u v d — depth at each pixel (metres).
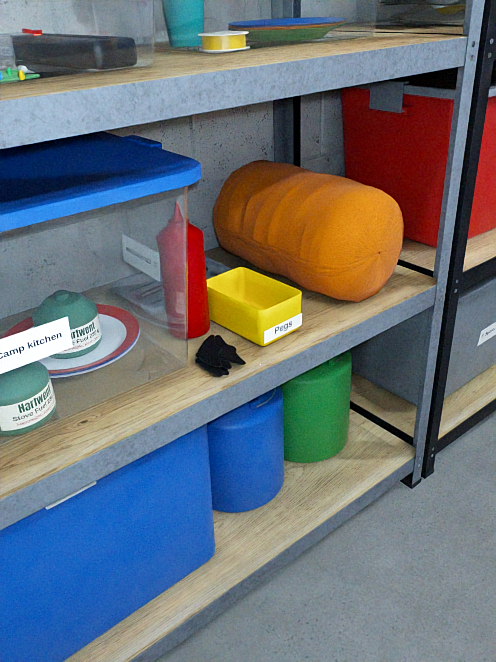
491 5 1.016
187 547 1.154
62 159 0.909
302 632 1.190
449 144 1.139
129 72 0.754
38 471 0.801
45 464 0.812
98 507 0.961
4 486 0.779
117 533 1.012
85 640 1.063
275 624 1.207
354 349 1.737
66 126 0.639
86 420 0.893
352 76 0.876
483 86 1.085
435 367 1.386
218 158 1.398
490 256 1.356
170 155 0.891
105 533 0.994
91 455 0.825
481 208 1.413
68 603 0.999
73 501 0.922
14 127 0.607
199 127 1.335
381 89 1.307
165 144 1.298
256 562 1.216
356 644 1.164
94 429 0.873
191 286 1.037
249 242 1.243
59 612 0.993
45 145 1.000
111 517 0.989
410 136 1.330
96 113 0.655
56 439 0.857
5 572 0.887
